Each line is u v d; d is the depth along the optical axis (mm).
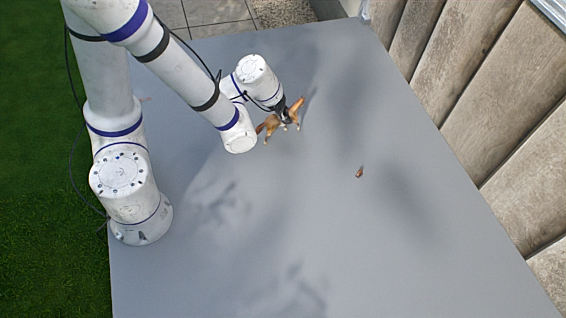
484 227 1378
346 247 1304
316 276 1243
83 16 711
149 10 777
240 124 1125
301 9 3248
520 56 1169
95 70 961
